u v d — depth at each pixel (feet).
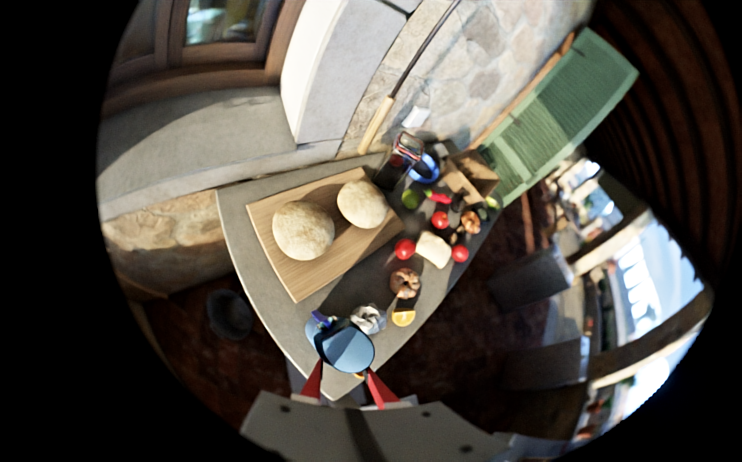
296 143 1.406
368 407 0.615
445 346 3.428
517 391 2.541
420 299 1.478
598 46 3.090
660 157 3.608
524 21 1.968
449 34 1.490
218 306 1.257
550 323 5.693
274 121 1.341
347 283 1.246
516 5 1.523
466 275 5.579
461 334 3.893
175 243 0.670
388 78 1.563
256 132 1.165
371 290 1.314
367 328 0.941
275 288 0.879
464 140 5.408
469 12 1.368
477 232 2.623
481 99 3.523
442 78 2.085
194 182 0.731
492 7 1.436
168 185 0.492
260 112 1.276
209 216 1.031
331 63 1.063
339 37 0.938
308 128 1.382
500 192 5.783
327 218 1.306
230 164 0.910
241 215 1.019
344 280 1.250
